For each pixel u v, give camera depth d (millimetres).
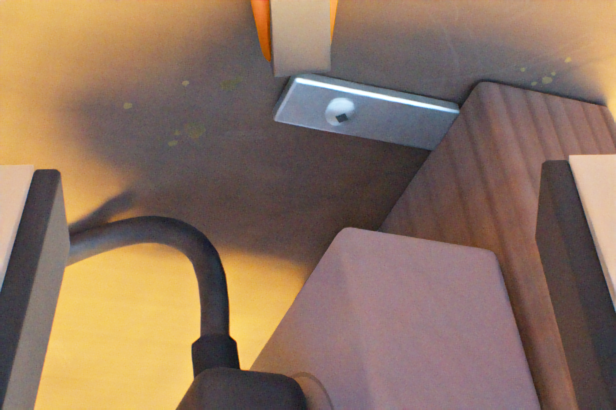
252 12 322
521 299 314
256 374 303
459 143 351
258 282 401
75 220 369
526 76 351
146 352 419
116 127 344
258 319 414
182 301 402
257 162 362
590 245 95
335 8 307
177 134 349
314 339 310
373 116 348
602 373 84
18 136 342
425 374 288
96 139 347
